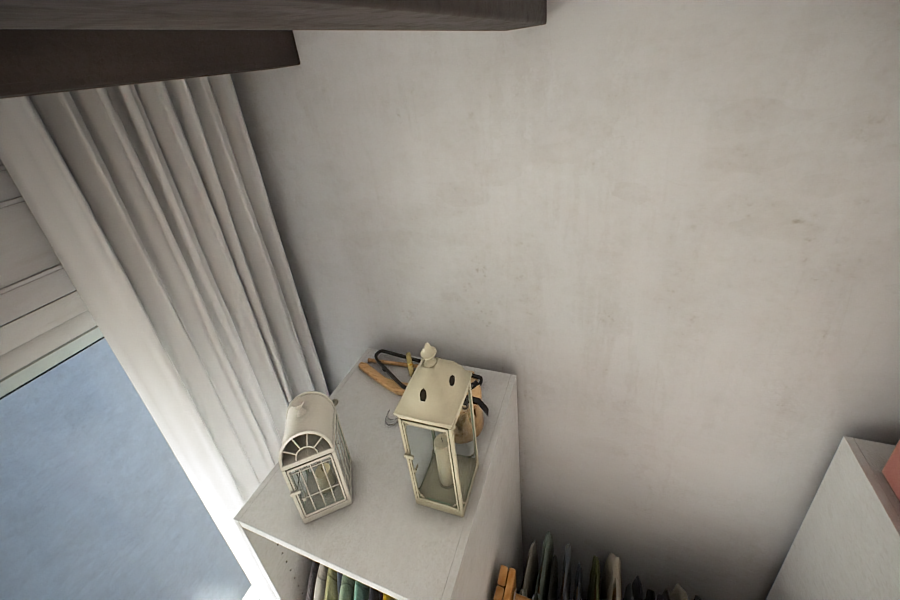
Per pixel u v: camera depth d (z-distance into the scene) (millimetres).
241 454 1113
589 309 972
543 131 830
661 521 1194
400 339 1281
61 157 692
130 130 821
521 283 1014
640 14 684
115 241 804
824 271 748
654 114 741
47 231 723
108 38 604
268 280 1165
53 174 686
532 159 865
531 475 1330
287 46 934
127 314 815
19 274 731
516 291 1031
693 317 882
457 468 720
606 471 1190
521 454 1302
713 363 912
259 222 1134
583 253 915
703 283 842
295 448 767
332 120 1016
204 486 1049
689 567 1235
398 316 1238
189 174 915
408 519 790
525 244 961
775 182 716
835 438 880
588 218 875
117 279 786
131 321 823
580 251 915
